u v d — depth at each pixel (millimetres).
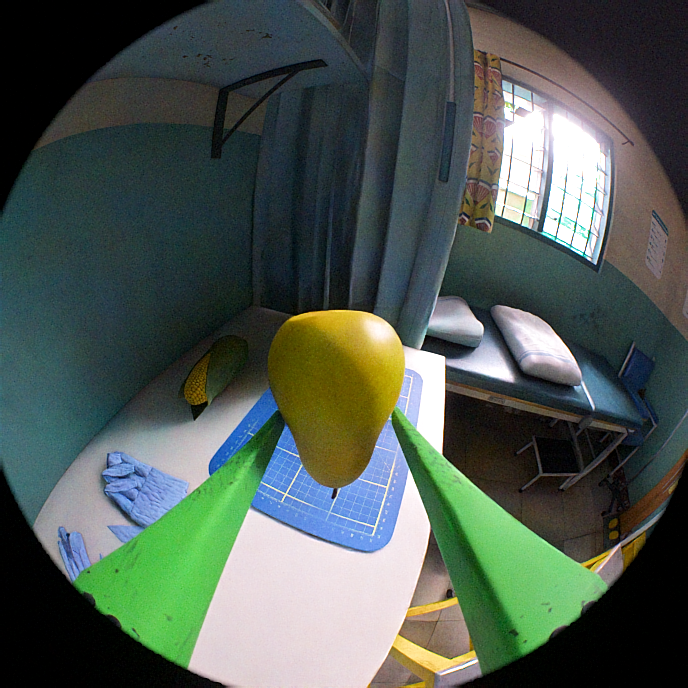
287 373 87
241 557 143
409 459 82
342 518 194
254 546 156
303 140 377
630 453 561
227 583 114
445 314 855
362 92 300
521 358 655
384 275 434
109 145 103
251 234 469
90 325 183
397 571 146
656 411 428
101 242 167
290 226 436
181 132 196
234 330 454
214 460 226
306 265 493
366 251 437
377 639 77
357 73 189
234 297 485
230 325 468
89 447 170
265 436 89
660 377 457
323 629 88
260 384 343
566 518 625
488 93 451
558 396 571
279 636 73
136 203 196
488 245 960
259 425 280
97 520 98
